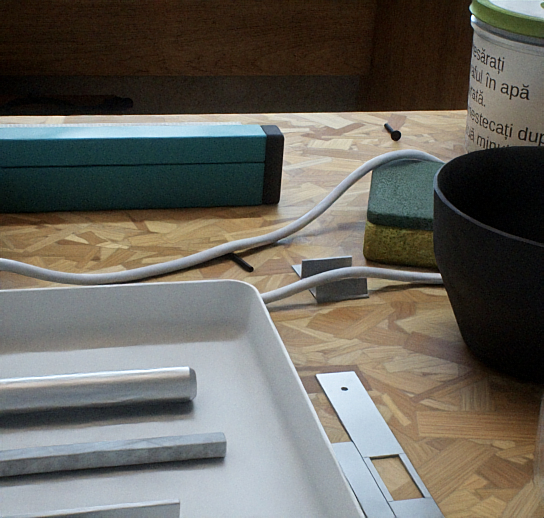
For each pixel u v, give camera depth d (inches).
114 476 19.72
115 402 21.14
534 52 31.72
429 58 87.16
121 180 29.21
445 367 23.76
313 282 25.59
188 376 21.40
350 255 28.10
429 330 25.08
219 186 29.87
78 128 29.11
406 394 22.76
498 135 33.28
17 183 28.64
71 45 93.70
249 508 19.20
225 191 29.97
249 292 23.80
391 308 25.85
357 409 22.06
